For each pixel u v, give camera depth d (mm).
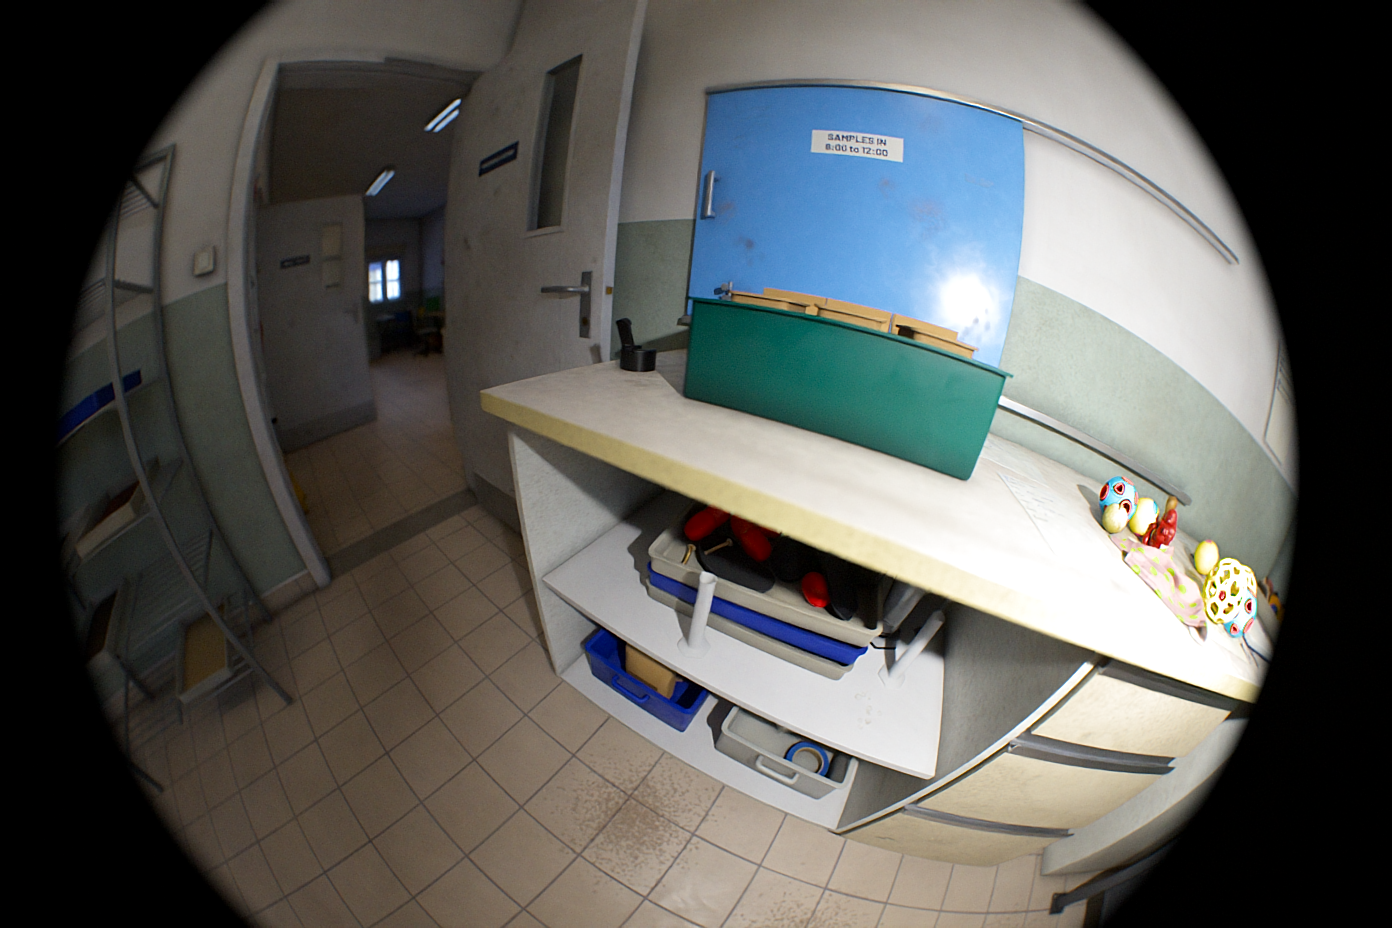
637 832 586
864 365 362
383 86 548
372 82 488
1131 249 230
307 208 1293
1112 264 284
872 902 360
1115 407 385
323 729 558
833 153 527
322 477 1696
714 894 444
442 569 1275
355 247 1825
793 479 310
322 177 2065
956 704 410
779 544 642
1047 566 207
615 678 761
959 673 456
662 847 555
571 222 797
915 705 464
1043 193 327
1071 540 242
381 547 1303
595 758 756
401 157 2479
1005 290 459
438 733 708
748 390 445
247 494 683
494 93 732
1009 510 294
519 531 1534
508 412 445
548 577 697
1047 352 464
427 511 1592
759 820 621
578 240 808
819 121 503
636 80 657
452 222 1149
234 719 375
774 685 522
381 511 1524
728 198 690
